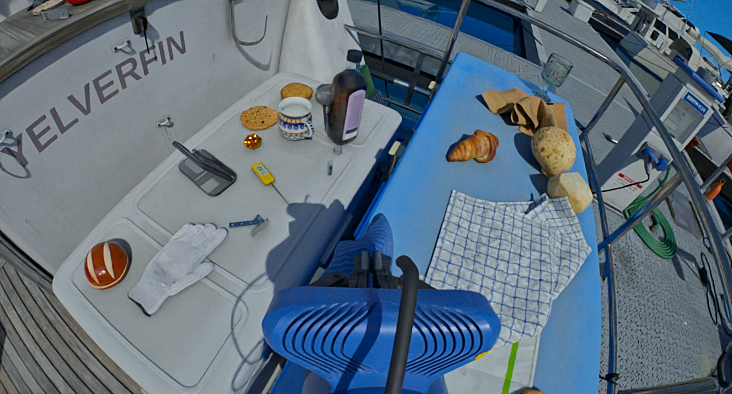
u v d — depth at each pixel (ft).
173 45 2.114
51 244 1.542
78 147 1.609
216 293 1.666
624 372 2.890
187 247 1.763
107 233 1.697
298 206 2.214
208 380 1.319
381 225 1.068
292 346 0.328
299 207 2.210
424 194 1.807
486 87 2.942
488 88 2.937
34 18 1.197
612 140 6.970
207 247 1.803
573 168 2.336
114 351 1.242
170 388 1.224
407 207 1.719
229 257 1.842
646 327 3.398
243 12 2.714
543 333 1.325
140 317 1.428
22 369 1.544
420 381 0.348
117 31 1.541
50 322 2.036
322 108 3.035
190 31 2.212
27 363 1.619
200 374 1.329
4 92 0.902
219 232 1.891
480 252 1.569
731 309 0.759
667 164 3.811
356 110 2.453
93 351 2.069
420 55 3.936
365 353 0.330
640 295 3.803
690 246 4.929
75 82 1.395
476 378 1.137
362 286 0.705
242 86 3.335
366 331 0.321
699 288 4.101
